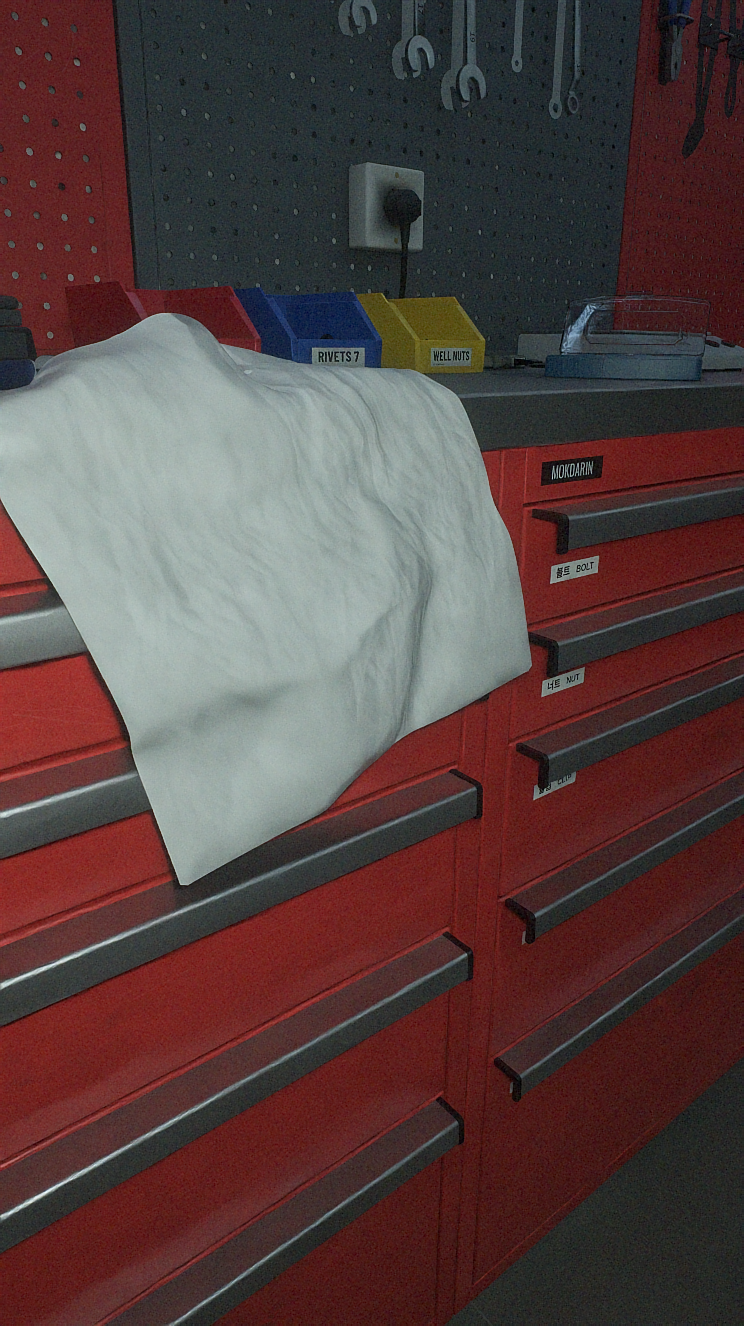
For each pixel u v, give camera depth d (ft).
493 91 3.450
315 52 2.945
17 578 1.351
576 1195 3.332
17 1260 1.721
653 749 2.738
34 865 1.506
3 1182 1.615
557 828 2.517
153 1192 1.905
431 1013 2.379
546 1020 2.804
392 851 1.935
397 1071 2.356
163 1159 1.896
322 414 1.548
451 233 3.516
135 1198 1.876
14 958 1.481
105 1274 1.883
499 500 1.991
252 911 1.721
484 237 3.628
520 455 1.985
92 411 1.309
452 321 3.020
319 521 1.550
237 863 1.757
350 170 3.129
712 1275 3.245
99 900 1.620
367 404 1.636
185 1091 1.819
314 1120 2.189
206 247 2.899
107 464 1.341
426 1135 2.402
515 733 2.264
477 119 3.439
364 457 1.620
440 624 1.798
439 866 2.220
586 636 2.177
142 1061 1.781
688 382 2.417
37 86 2.457
